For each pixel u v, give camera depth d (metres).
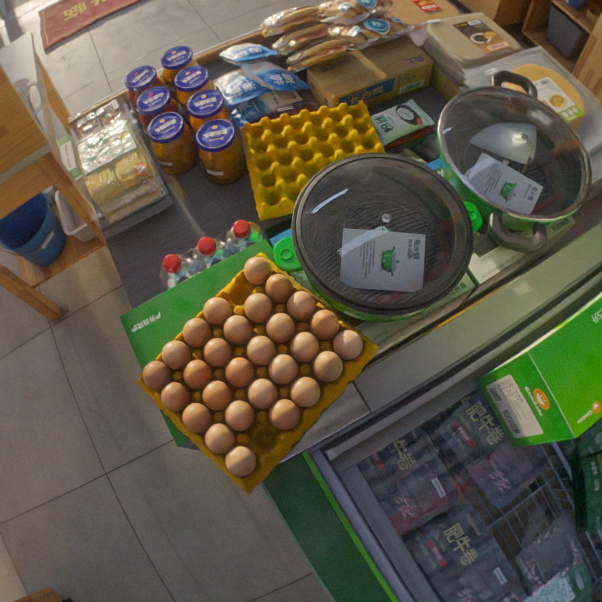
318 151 1.009
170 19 2.243
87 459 1.486
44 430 1.517
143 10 2.300
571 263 0.799
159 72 1.192
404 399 0.772
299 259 0.737
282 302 0.747
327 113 1.041
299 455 0.703
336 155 0.988
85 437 1.512
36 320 1.660
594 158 0.963
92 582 1.329
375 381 0.736
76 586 1.318
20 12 2.461
